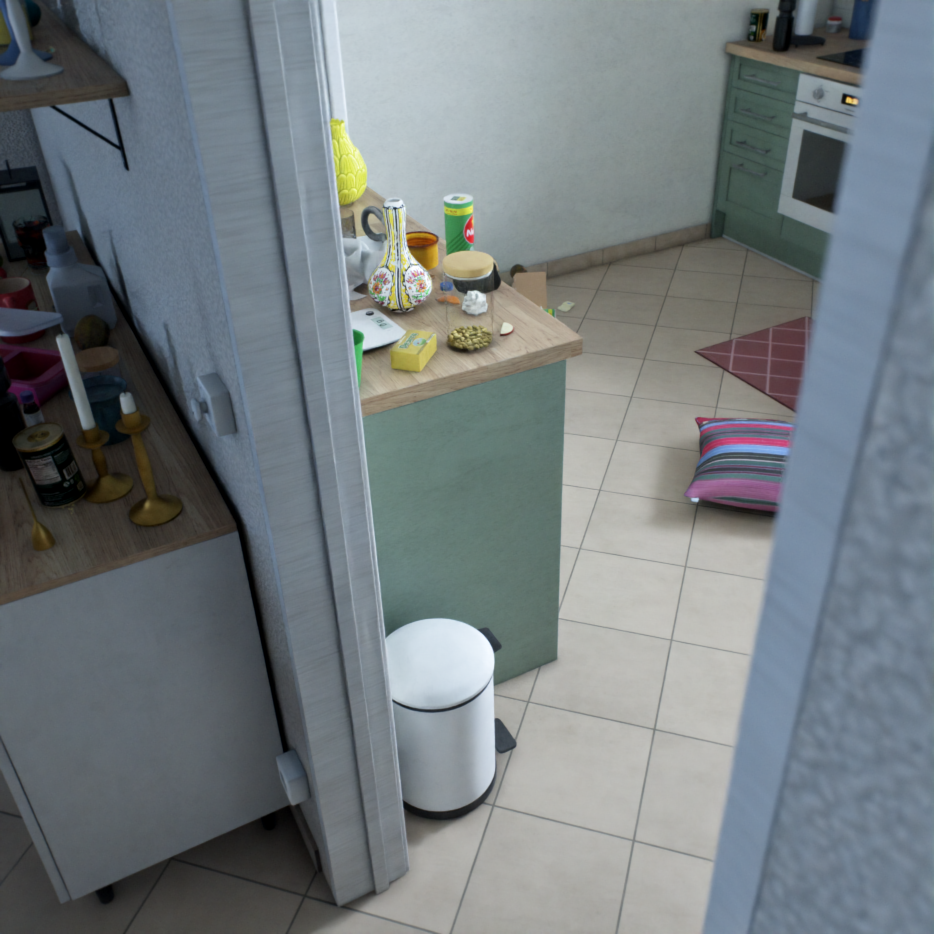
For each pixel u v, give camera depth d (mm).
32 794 1693
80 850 1810
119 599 1580
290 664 1603
